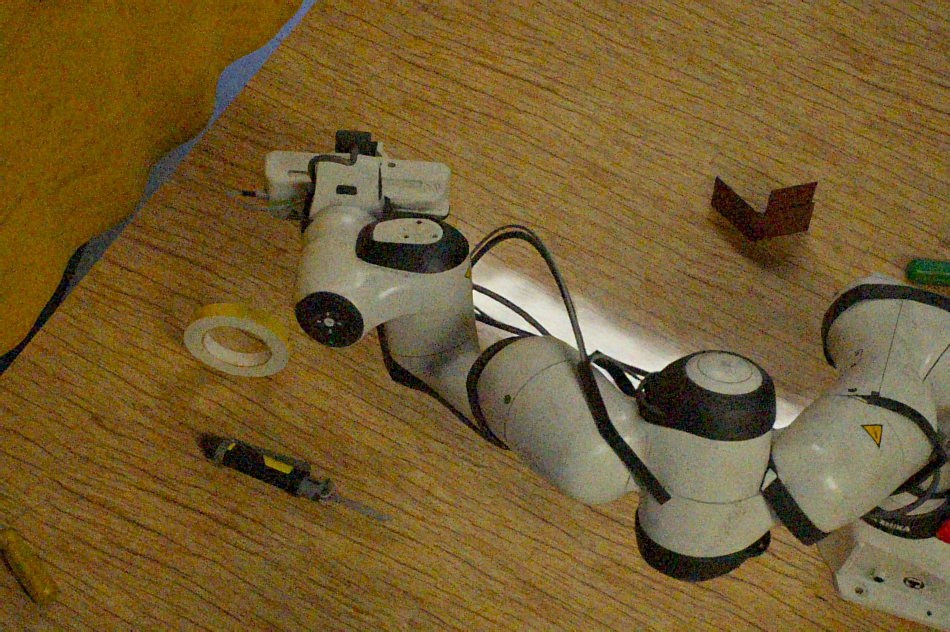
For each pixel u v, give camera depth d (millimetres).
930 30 2843
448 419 2482
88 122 2451
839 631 2346
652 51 2807
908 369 2030
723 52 2810
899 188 2693
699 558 1941
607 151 2711
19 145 2339
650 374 1943
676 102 2760
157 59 2545
